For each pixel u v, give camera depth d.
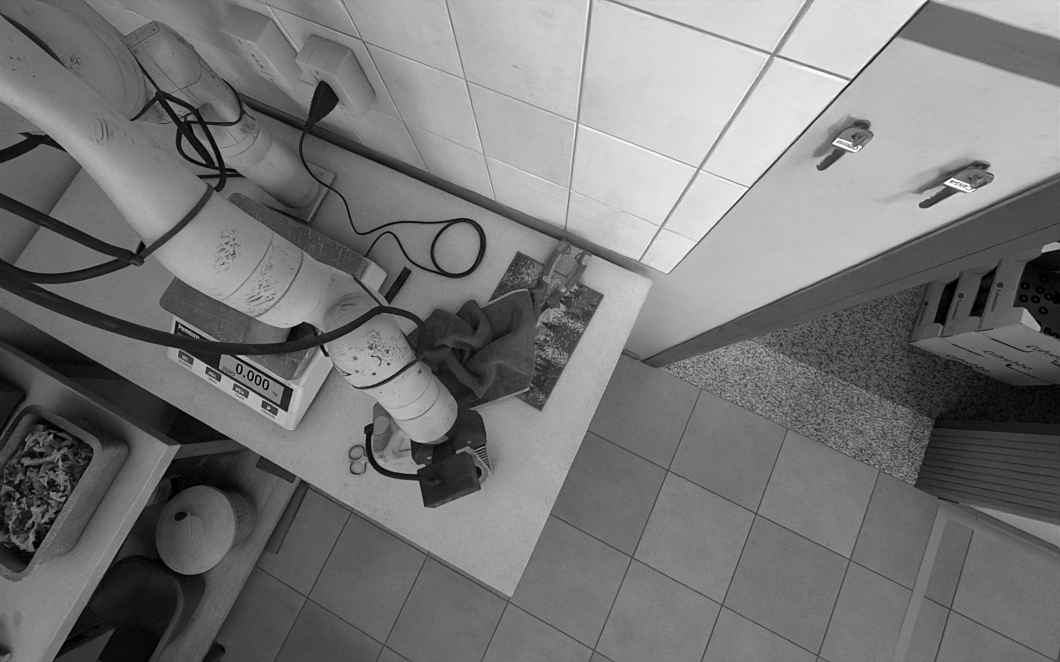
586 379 0.712
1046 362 1.241
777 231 0.486
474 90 0.500
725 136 0.391
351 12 0.469
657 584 1.405
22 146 0.299
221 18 0.614
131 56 0.384
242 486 1.400
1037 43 0.231
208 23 0.647
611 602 1.404
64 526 0.721
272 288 0.312
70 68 0.315
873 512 1.403
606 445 1.501
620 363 1.552
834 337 1.519
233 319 0.662
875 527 1.395
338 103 0.595
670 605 1.391
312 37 0.540
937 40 0.250
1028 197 0.307
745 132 0.376
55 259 0.824
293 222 0.688
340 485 0.705
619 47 0.354
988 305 1.260
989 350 1.315
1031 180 0.301
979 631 1.320
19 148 0.296
